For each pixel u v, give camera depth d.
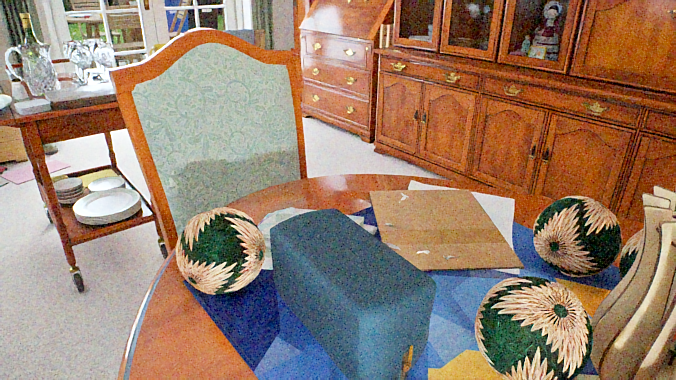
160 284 0.648
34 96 1.690
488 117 2.405
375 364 0.449
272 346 0.541
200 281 0.577
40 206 2.420
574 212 0.625
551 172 2.205
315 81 3.716
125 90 0.897
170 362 0.517
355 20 3.237
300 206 0.872
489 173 2.498
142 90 0.910
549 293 0.450
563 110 2.067
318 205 0.877
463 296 0.629
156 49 2.191
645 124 1.815
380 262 0.498
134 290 1.784
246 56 1.047
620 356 0.455
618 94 1.839
